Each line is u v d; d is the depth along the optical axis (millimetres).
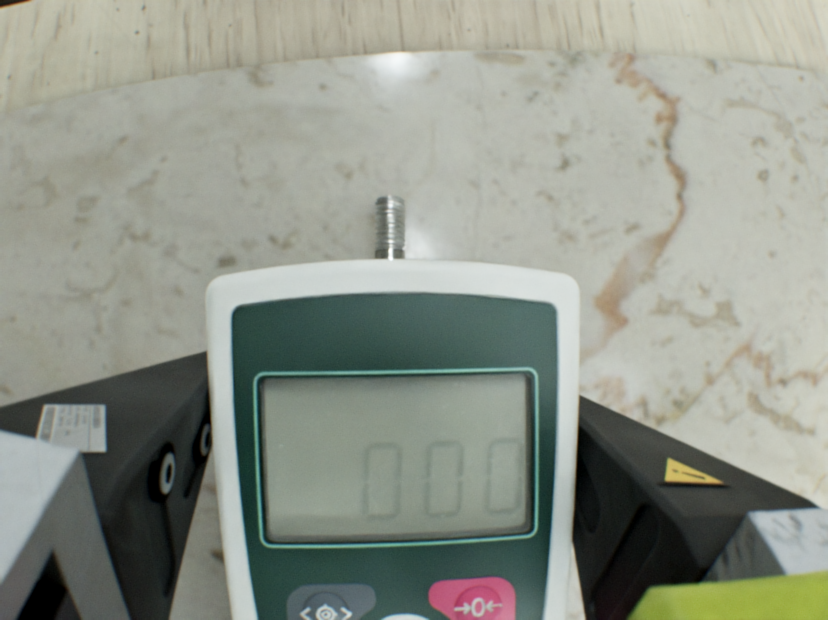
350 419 90
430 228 125
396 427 91
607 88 131
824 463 132
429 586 86
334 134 124
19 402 63
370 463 90
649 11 137
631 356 128
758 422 130
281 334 86
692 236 131
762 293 132
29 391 114
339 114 124
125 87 120
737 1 141
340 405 90
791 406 132
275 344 86
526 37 133
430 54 127
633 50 136
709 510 63
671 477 72
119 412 68
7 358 114
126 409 69
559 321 90
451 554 87
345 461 90
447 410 92
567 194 128
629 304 128
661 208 130
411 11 131
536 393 90
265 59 127
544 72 130
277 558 84
